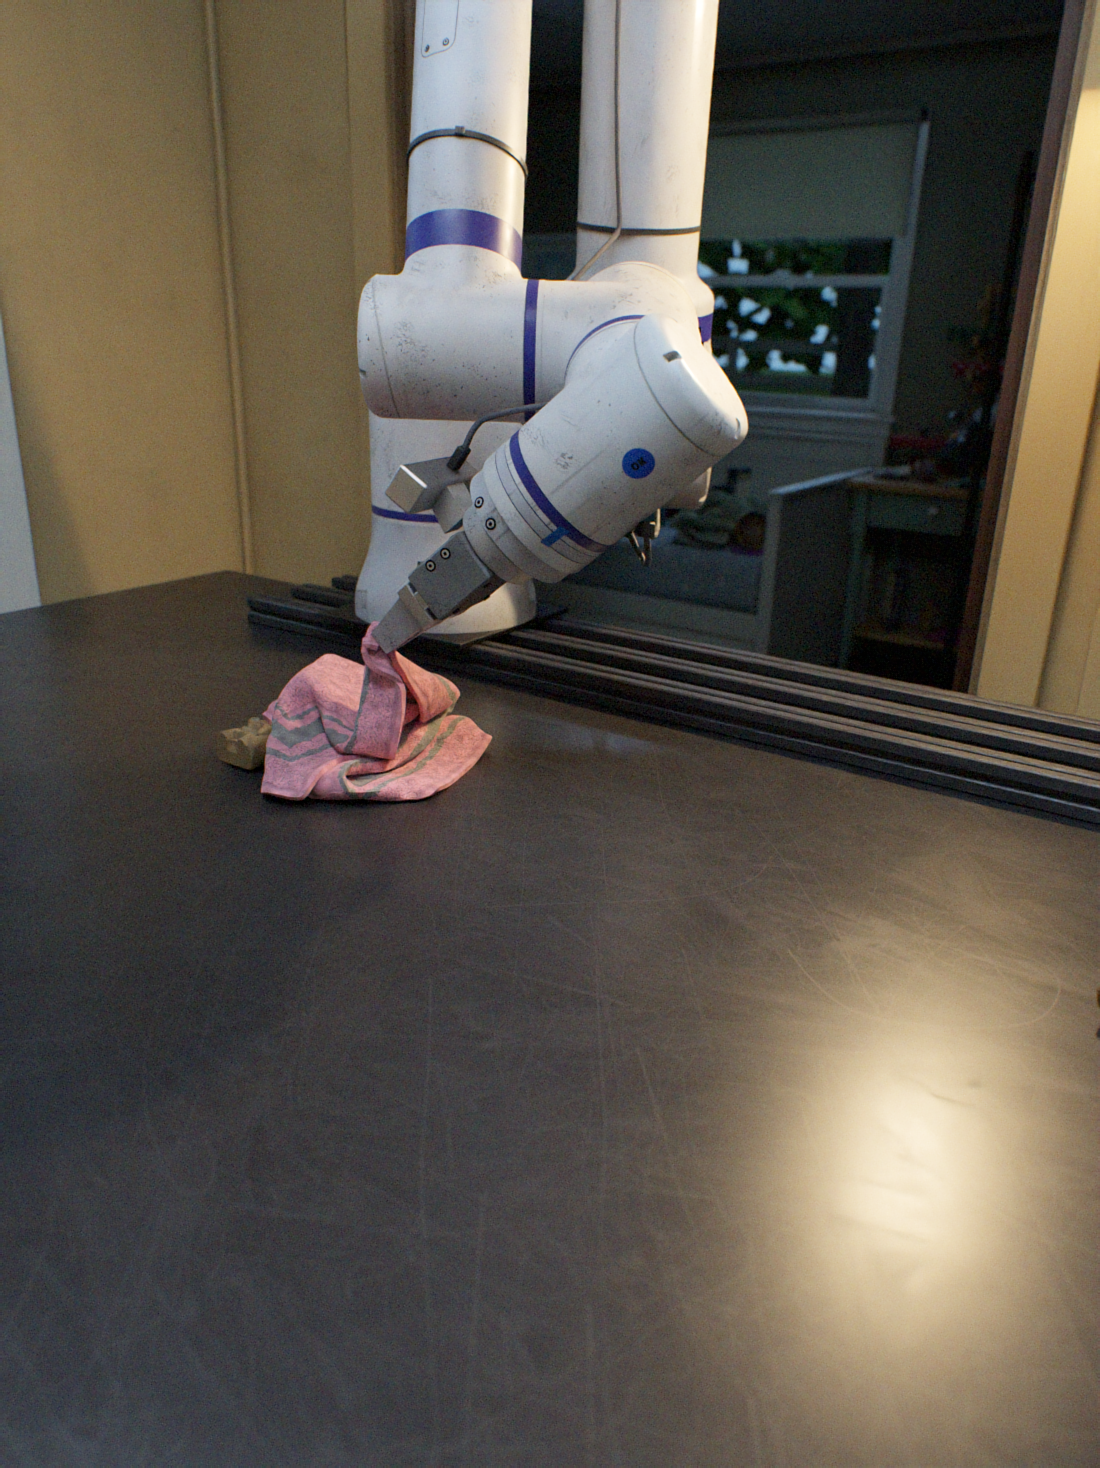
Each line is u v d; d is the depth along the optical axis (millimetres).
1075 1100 517
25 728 937
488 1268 414
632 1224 437
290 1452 345
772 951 633
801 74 4033
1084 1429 361
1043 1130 496
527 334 761
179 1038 541
